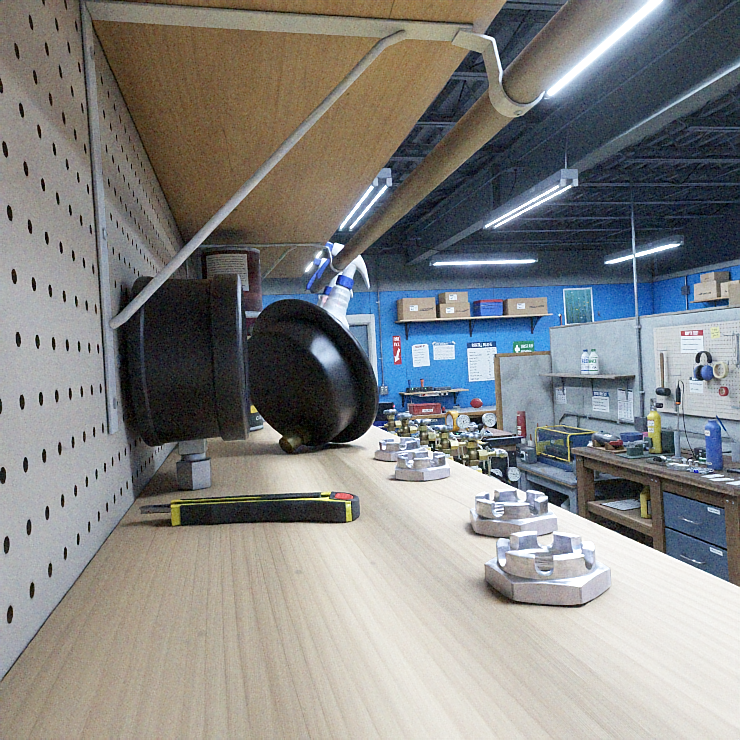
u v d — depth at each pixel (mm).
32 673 224
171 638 245
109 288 440
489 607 257
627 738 169
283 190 901
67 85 370
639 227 7313
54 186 327
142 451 568
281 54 506
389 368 7904
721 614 241
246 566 325
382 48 469
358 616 255
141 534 401
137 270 601
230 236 1203
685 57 3087
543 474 5124
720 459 3628
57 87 347
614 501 4567
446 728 177
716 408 4104
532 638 228
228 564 330
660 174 6188
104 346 421
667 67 3211
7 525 236
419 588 282
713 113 4683
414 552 333
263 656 225
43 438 284
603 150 3716
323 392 682
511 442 3174
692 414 4319
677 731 171
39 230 297
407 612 256
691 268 8183
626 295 8590
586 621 240
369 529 382
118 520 443
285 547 355
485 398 8169
